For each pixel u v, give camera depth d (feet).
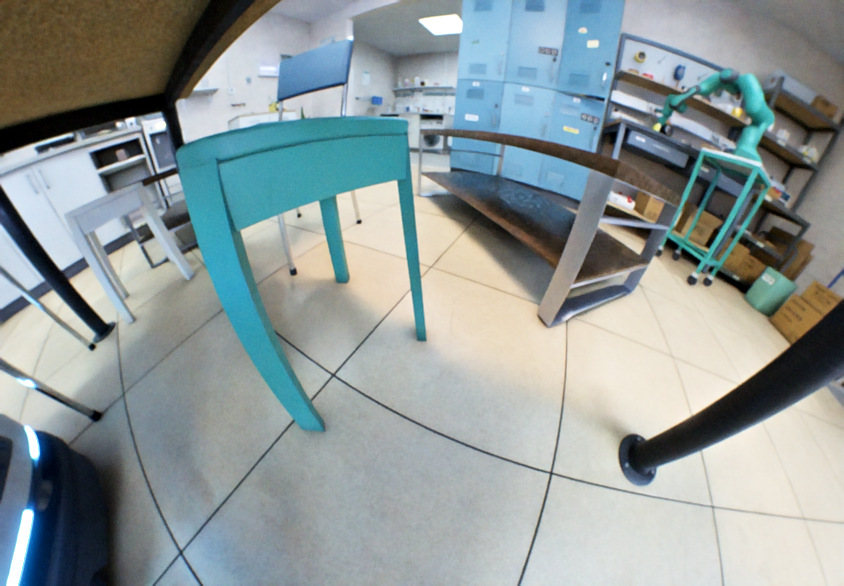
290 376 0.799
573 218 2.795
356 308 1.898
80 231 0.719
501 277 2.375
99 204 0.835
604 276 1.636
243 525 0.566
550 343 1.682
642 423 1.035
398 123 0.730
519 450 1.041
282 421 1.080
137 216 3.735
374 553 0.605
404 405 1.272
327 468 0.919
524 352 1.613
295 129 0.472
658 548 0.403
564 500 0.769
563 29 2.595
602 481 0.804
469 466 0.985
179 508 0.495
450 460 1.014
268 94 6.125
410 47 9.318
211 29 0.445
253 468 0.821
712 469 0.597
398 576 0.526
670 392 1.179
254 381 1.248
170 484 0.564
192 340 1.391
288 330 1.643
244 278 0.536
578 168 4.606
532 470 0.937
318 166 0.597
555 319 1.867
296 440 1.008
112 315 1.362
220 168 0.372
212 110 4.591
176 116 1.246
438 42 8.438
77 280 1.770
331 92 7.485
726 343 1.539
